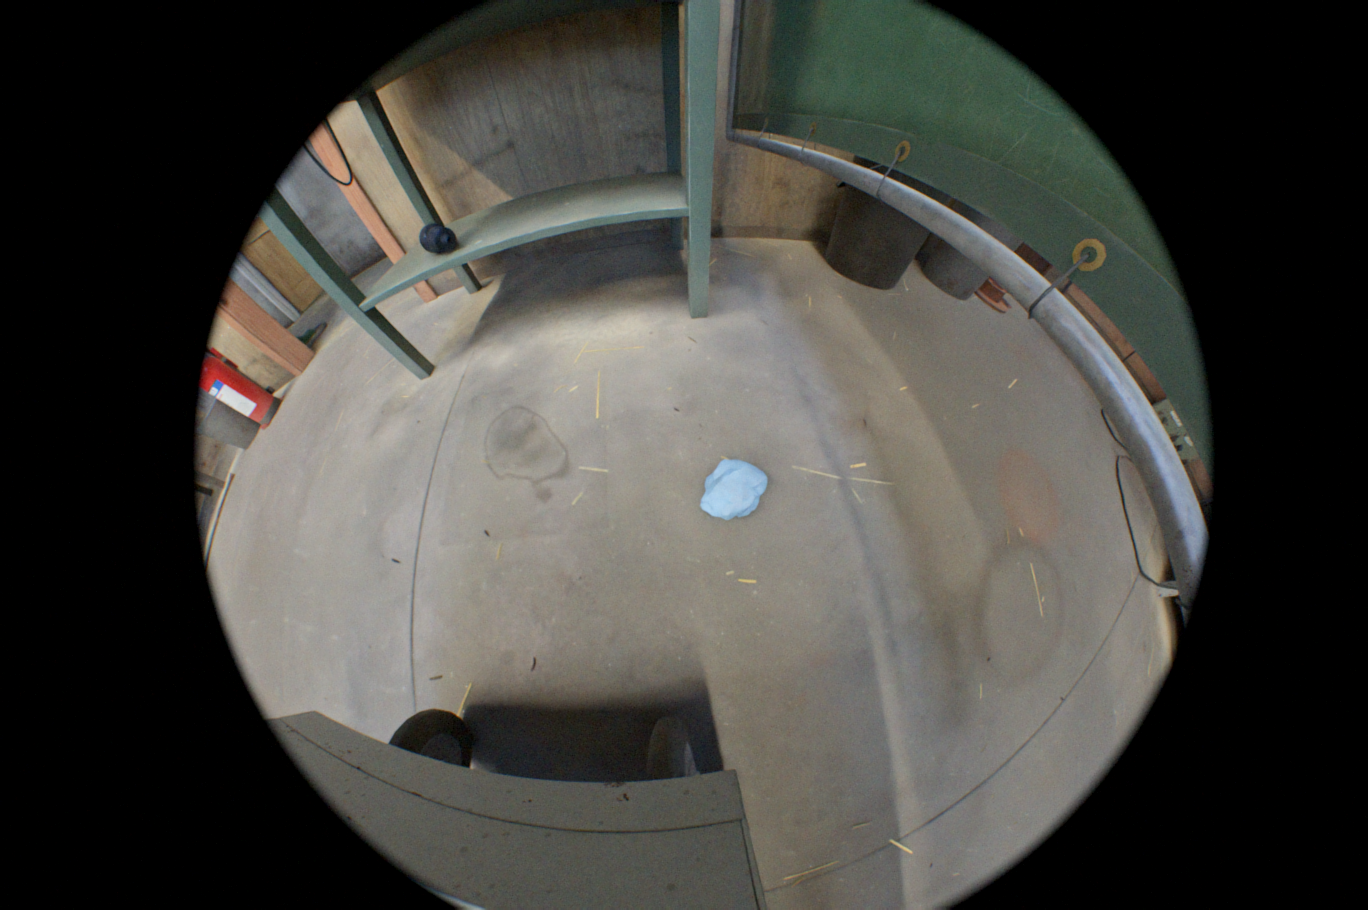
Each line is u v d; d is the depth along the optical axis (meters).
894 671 0.240
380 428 0.377
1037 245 0.070
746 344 0.466
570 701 0.225
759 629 0.270
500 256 0.586
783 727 0.219
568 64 0.222
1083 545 0.290
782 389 0.420
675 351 0.453
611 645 0.257
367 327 0.278
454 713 0.196
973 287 0.605
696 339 0.468
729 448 0.369
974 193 0.090
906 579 0.291
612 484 0.342
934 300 0.631
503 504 0.323
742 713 0.228
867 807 0.162
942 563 0.298
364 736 0.070
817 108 0.170
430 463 0.346
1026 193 0.061
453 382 0.426
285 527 0.253
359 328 0.590
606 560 0.299
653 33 0.197
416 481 0.330
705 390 0.414
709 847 0.052
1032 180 0.054
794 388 0.422
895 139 0.119
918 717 0.210
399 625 0.232
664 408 0.397
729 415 0.394
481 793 0.067
